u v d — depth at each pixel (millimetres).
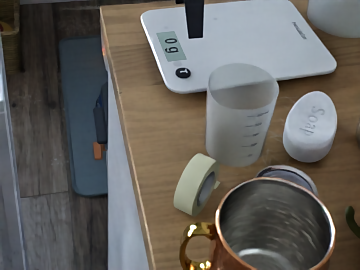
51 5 2274
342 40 848
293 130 654
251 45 791
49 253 1431
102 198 1572
